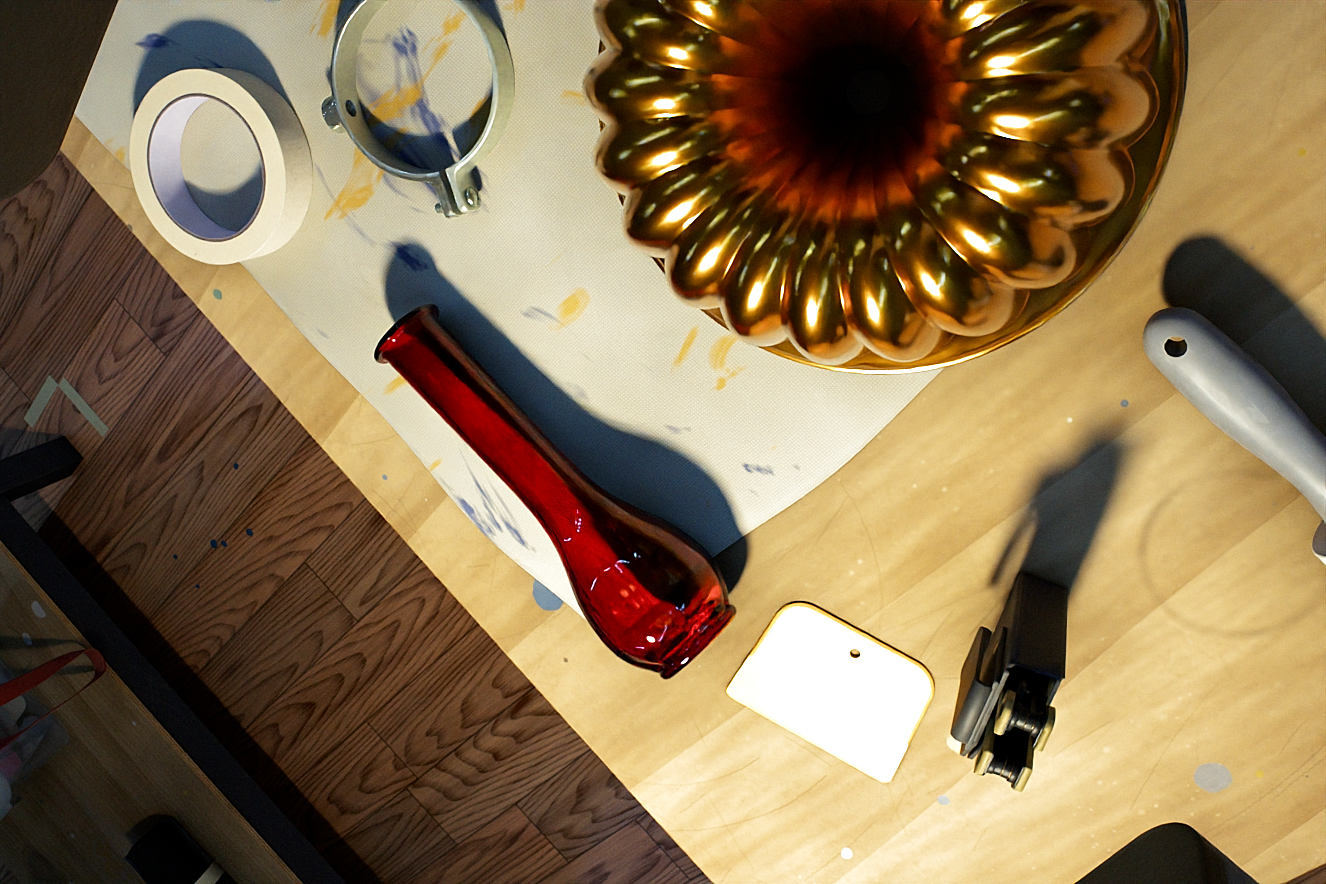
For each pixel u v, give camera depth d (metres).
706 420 0.578
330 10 0.579
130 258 1.774
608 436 0.599
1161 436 0.505
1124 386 0.504
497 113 0.548
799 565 0.586
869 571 0.573
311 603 1.863
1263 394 0.452
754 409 0.567
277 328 0.652
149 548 1.954
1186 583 0.521
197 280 0.661
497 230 0.585
